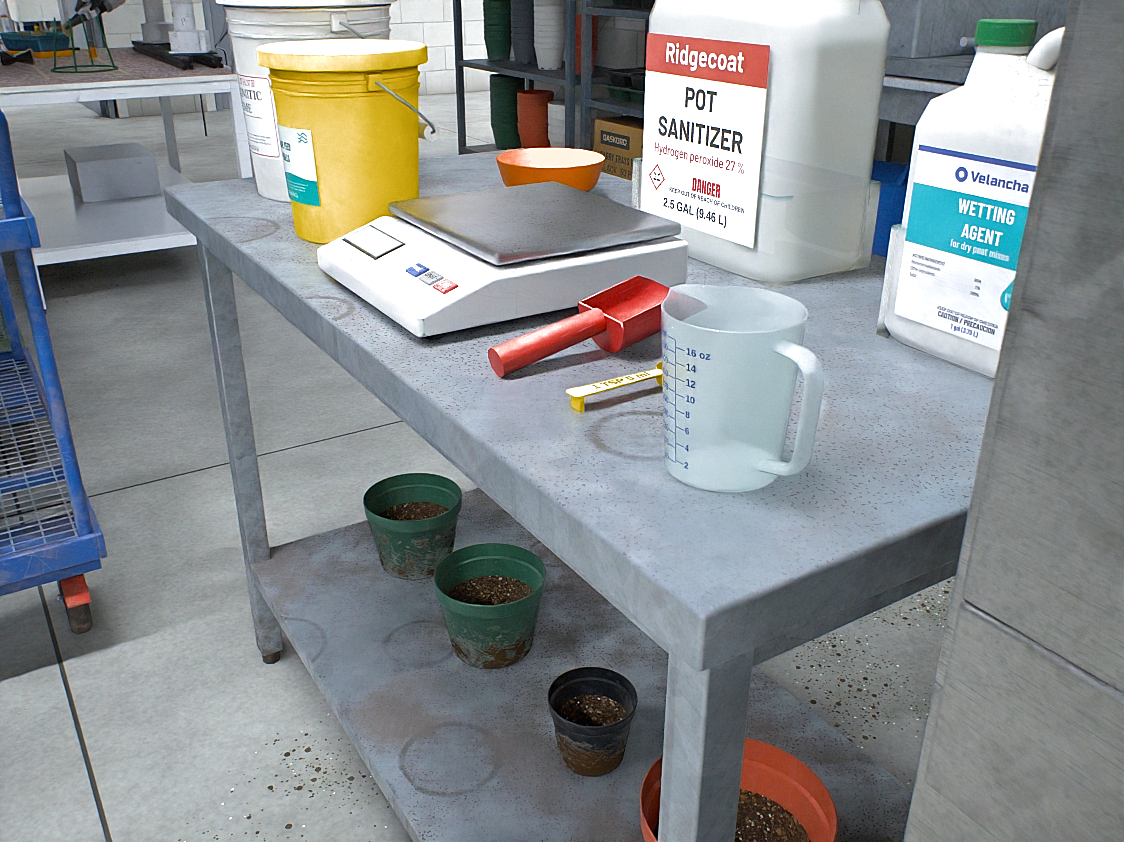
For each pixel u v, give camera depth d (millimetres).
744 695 621
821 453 701
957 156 797
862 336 914
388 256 999
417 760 1310
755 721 1377
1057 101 325
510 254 909
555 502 643
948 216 817
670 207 1145
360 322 947
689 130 1088
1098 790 339
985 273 799
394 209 1075
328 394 2940
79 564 1746
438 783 1274
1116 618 319
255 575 1702
